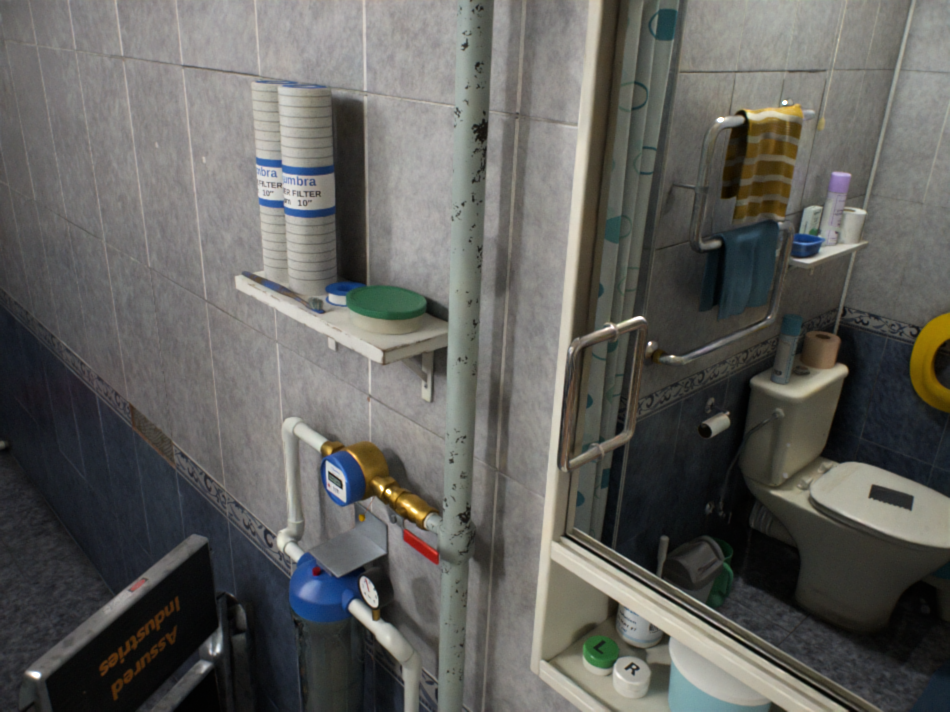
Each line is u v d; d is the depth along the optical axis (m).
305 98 0.887
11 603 2.474
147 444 1.882
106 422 2.102
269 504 1.430
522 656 0.968
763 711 0.608
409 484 1.063
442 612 0.957
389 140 0.915
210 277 1.379
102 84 1.532
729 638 0.549
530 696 0.976
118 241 1.686
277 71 1.056
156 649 1.396
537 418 0.843
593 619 0.744
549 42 0.710
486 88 0.716
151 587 1.358
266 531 1.471
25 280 2.382
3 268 2.564
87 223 1.809
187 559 1.438
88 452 2.325
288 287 1.007
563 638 0.714
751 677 0.528
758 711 0.605
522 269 0.805
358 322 0.881
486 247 0.837
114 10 1.405
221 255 1.324
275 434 1.339
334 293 0.946
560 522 0.647
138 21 1.342
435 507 1.030
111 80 1.493
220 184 1.262
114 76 1.478
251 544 1.543
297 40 1.004
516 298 0.821
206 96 1.225
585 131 0.519
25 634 2.353
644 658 0.715
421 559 1.087
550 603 0.678
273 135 0.947
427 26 0.821
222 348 1.416
